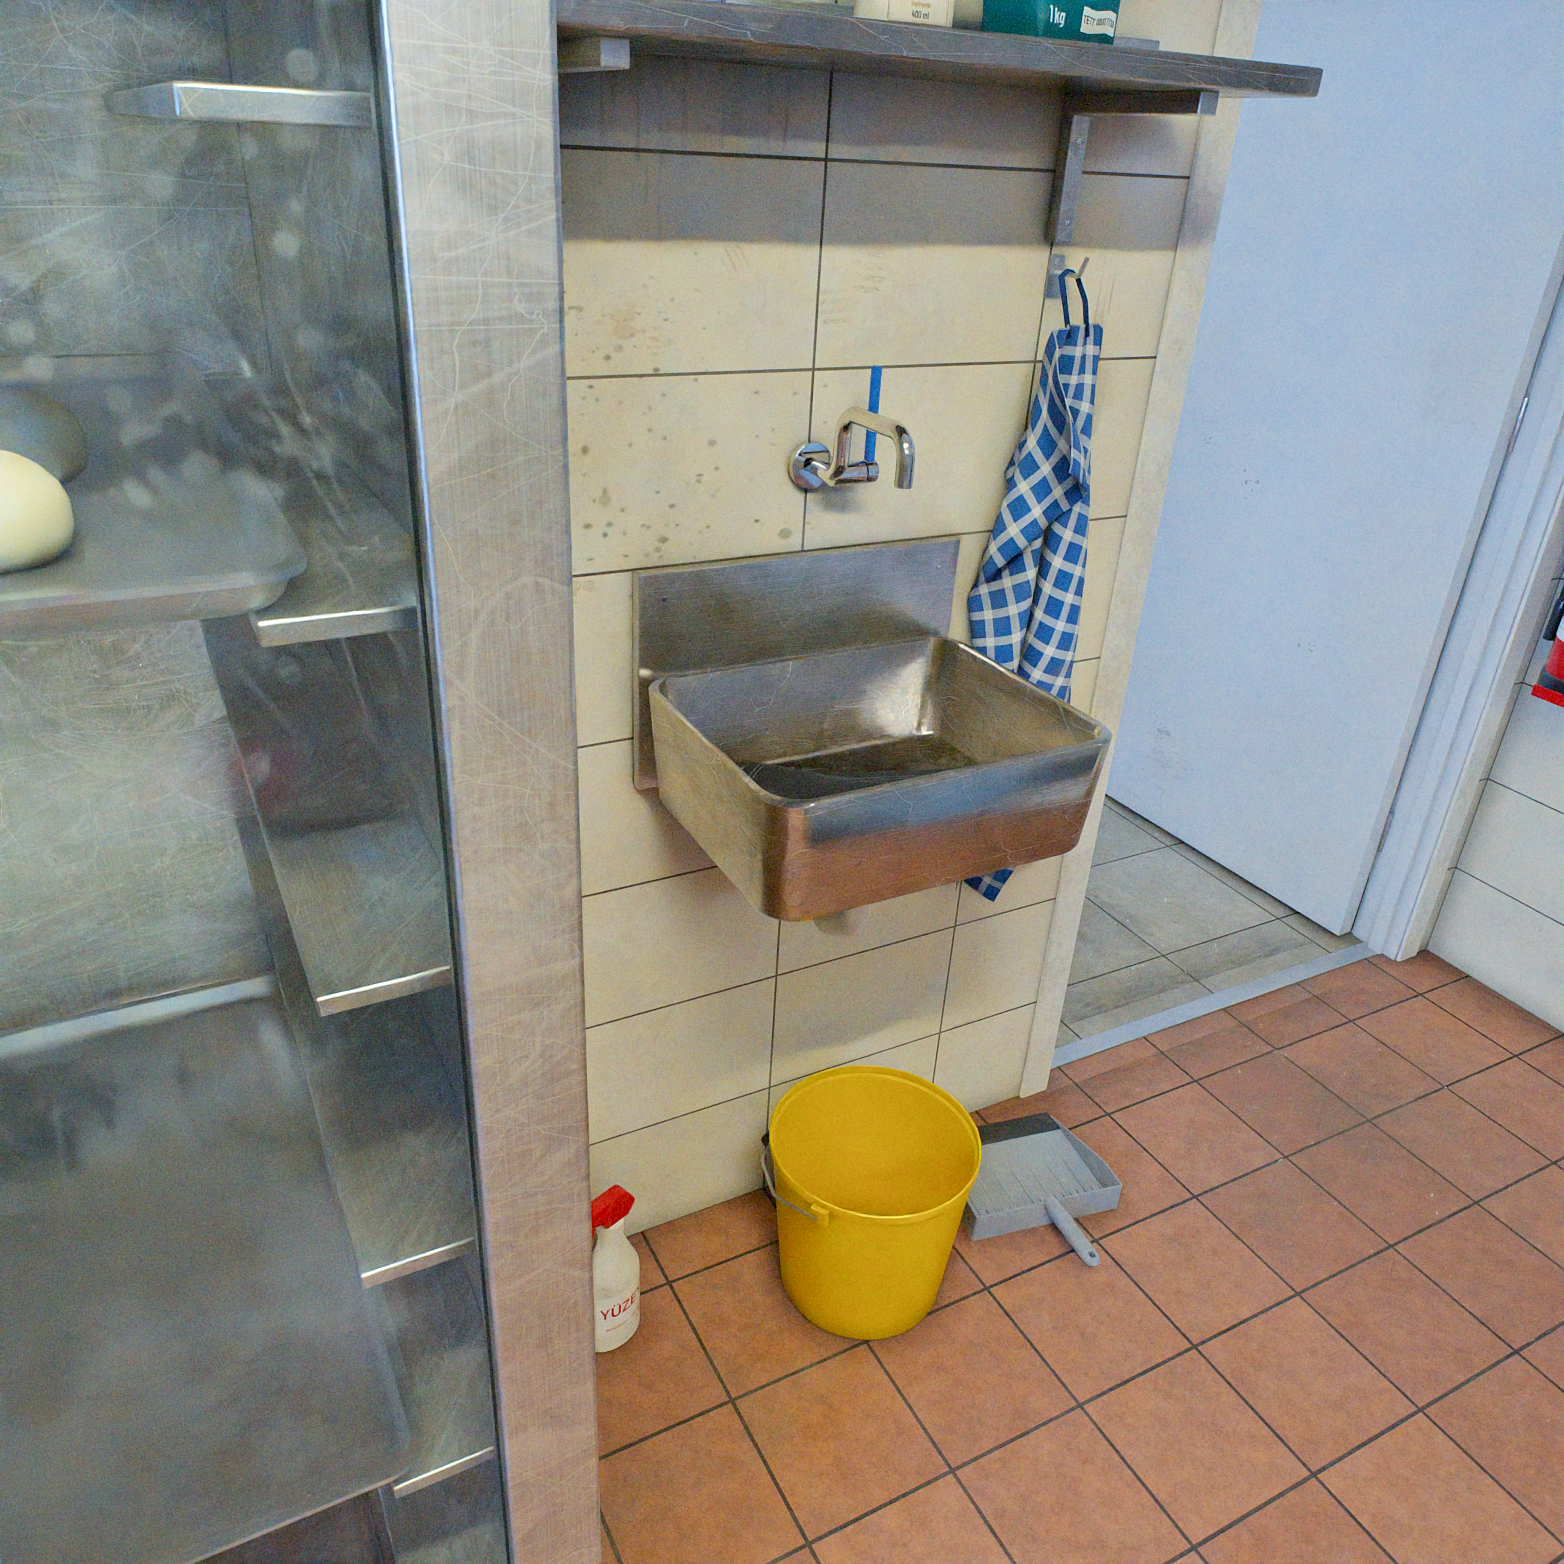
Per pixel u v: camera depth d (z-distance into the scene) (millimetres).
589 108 1091
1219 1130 2025
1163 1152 1974
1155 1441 1526
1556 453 2031
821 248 1250
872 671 1487
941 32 965
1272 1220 1857
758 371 1277
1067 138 1309
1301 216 2302
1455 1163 1983
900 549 1440
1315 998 2362
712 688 1389
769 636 1407
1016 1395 1573
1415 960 2494
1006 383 1429
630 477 1262
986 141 1284
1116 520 1605
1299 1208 1881
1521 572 2118
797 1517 1419
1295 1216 1866
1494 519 2143
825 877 1171
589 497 1251
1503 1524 1452
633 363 1211
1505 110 1958
